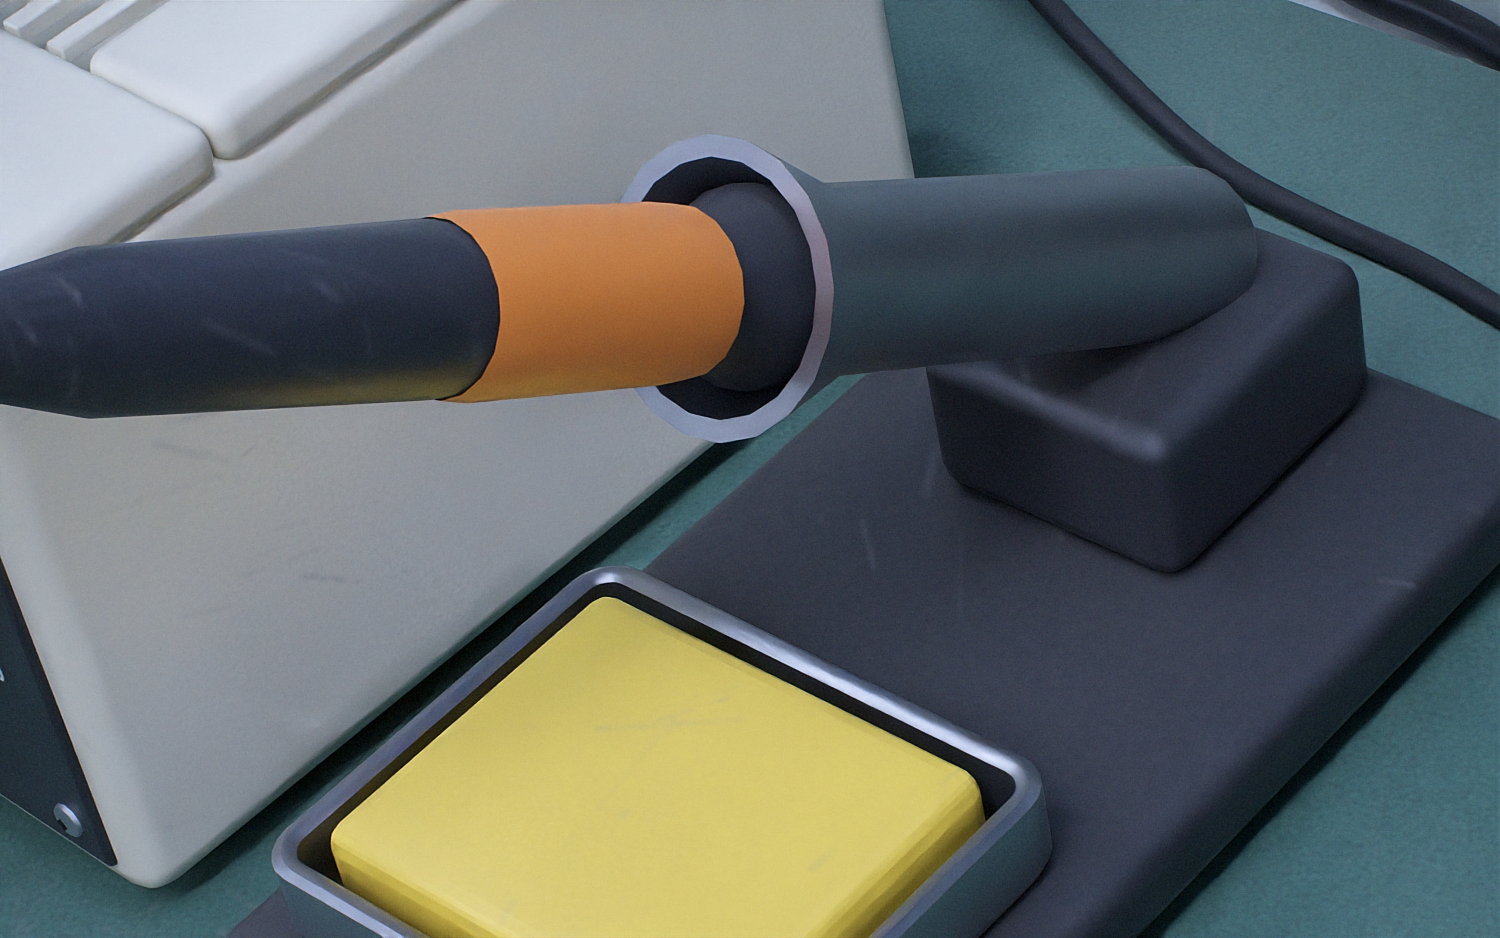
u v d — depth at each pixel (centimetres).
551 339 42.9
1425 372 57.2
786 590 53.5
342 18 49.5
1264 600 51.9
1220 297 52.4
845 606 53.1
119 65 49.6
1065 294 49.7
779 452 55.6
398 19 49.9
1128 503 51.8
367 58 49.8
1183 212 51.7
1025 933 48.4
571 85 52.6
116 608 50.1
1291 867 50.7
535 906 47.7
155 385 39.1
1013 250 48.8
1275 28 63.7
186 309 39.2
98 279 38.7
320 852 49.9
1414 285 58.6
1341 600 51.7
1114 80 61.9
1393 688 52.7
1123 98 61.8
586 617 51.2
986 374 52.5
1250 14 64.1
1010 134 62.7
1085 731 50.7
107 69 49.6
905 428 55.5
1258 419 52.3
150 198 48.1
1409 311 58.2
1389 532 52.5
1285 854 50.9
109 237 47.8
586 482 55.6
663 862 47.9
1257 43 63.5
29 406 38.6
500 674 51.3
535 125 52.3
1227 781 49.9
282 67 49.0
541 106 52.3
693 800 48.6
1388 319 58.1
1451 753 51.7
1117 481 51.7
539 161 52.6
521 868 48.2
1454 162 60.5
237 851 53.8
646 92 53.6
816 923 46.8
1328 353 53.1
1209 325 52.4
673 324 44.4
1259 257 53.3
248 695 52.3
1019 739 50.8
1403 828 50.9
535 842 48.4
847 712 49.4
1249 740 50.2
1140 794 49.8
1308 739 50.9
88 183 47.8
